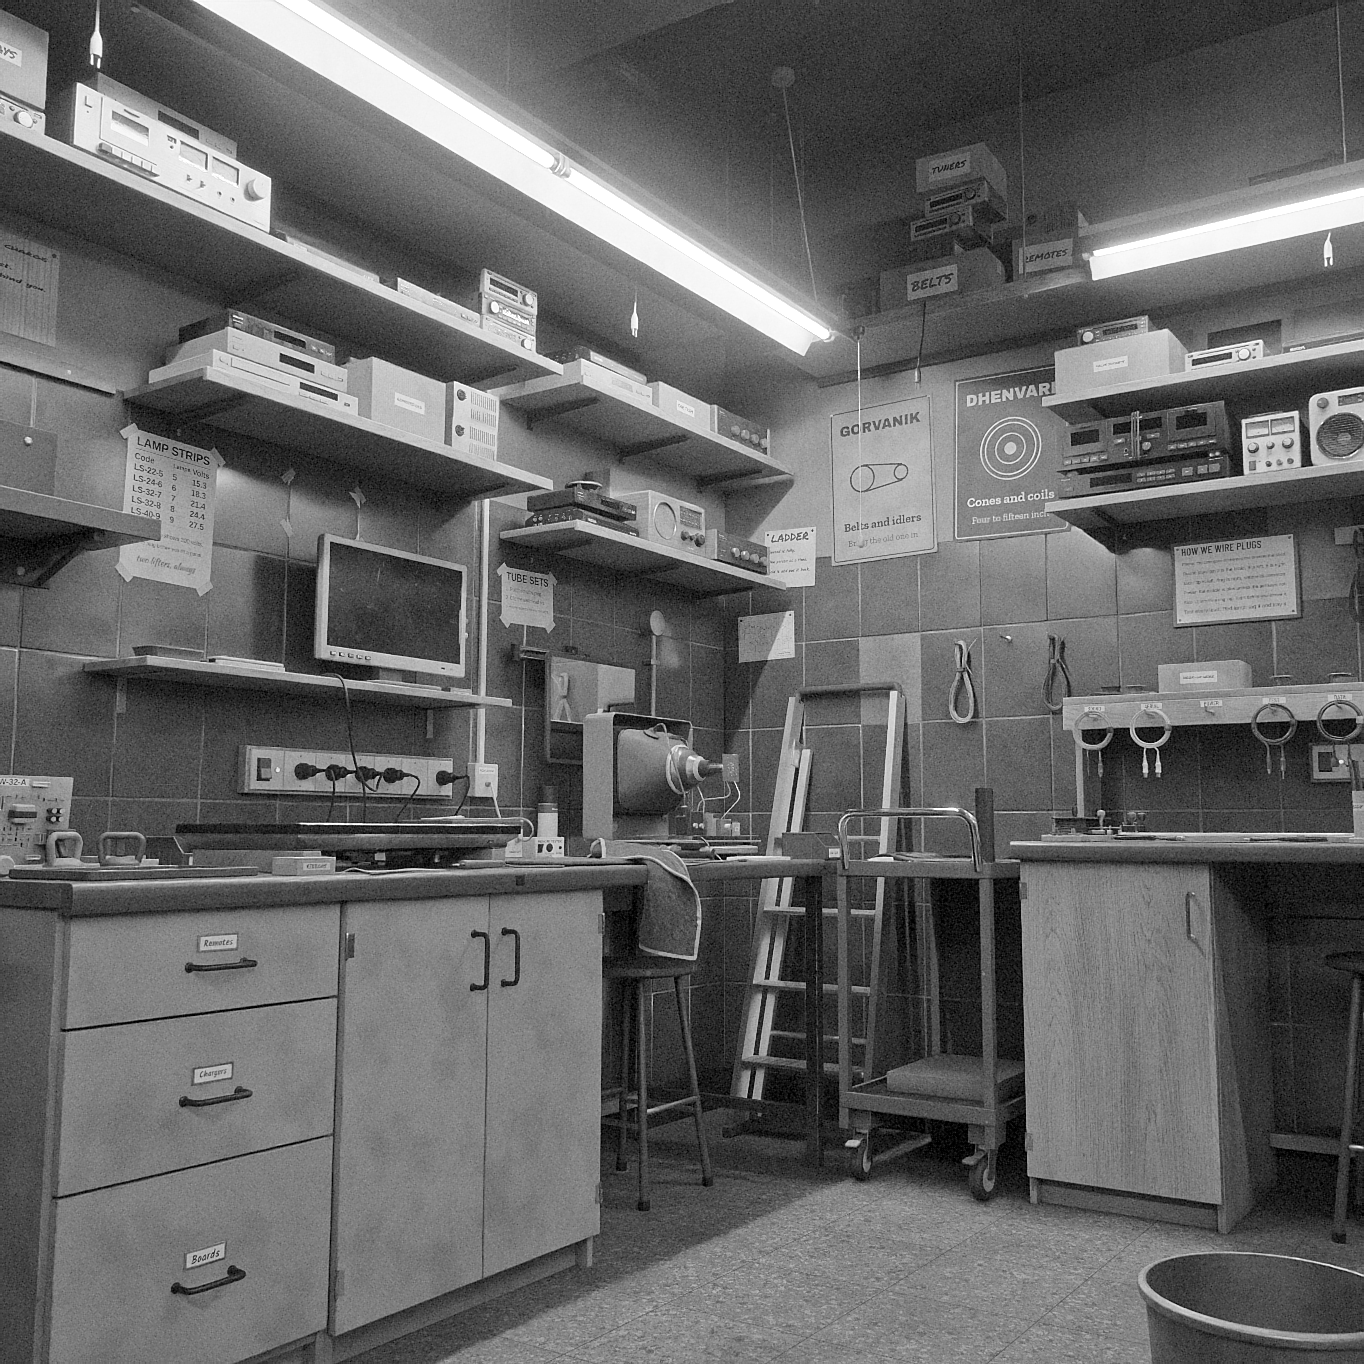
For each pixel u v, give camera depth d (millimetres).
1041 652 3897
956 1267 2742
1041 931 3243
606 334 3995
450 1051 2427
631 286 3643
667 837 3827
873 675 4193
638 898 3947
